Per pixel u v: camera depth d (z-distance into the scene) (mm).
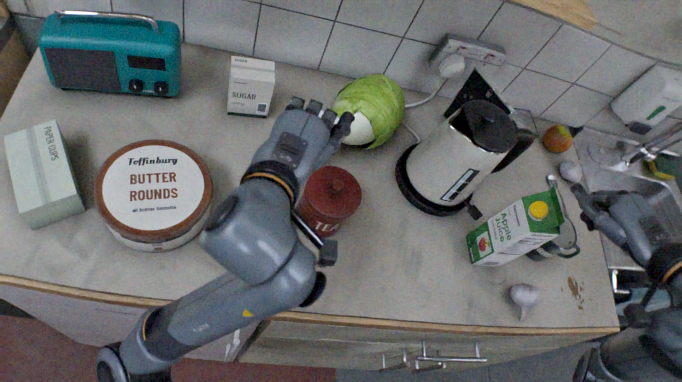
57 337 1334
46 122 689
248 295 412
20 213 605
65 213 676
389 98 814
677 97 919
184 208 678
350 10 858
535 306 847
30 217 628
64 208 662
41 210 630
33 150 658
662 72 918
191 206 683
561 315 852
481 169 769
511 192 983
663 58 926
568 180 1057
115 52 720
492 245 794
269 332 842
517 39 906
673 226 1199
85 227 692
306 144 479
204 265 715
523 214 721
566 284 895
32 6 850
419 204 874
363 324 742
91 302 699
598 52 915
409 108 1031
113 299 651
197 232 727
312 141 484
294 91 960
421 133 1000
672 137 1184
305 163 474
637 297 1015
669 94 911
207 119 861
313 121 494
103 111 807
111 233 685
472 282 836
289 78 976
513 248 767
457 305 803
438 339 867
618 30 864
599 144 1214
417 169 853
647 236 477
